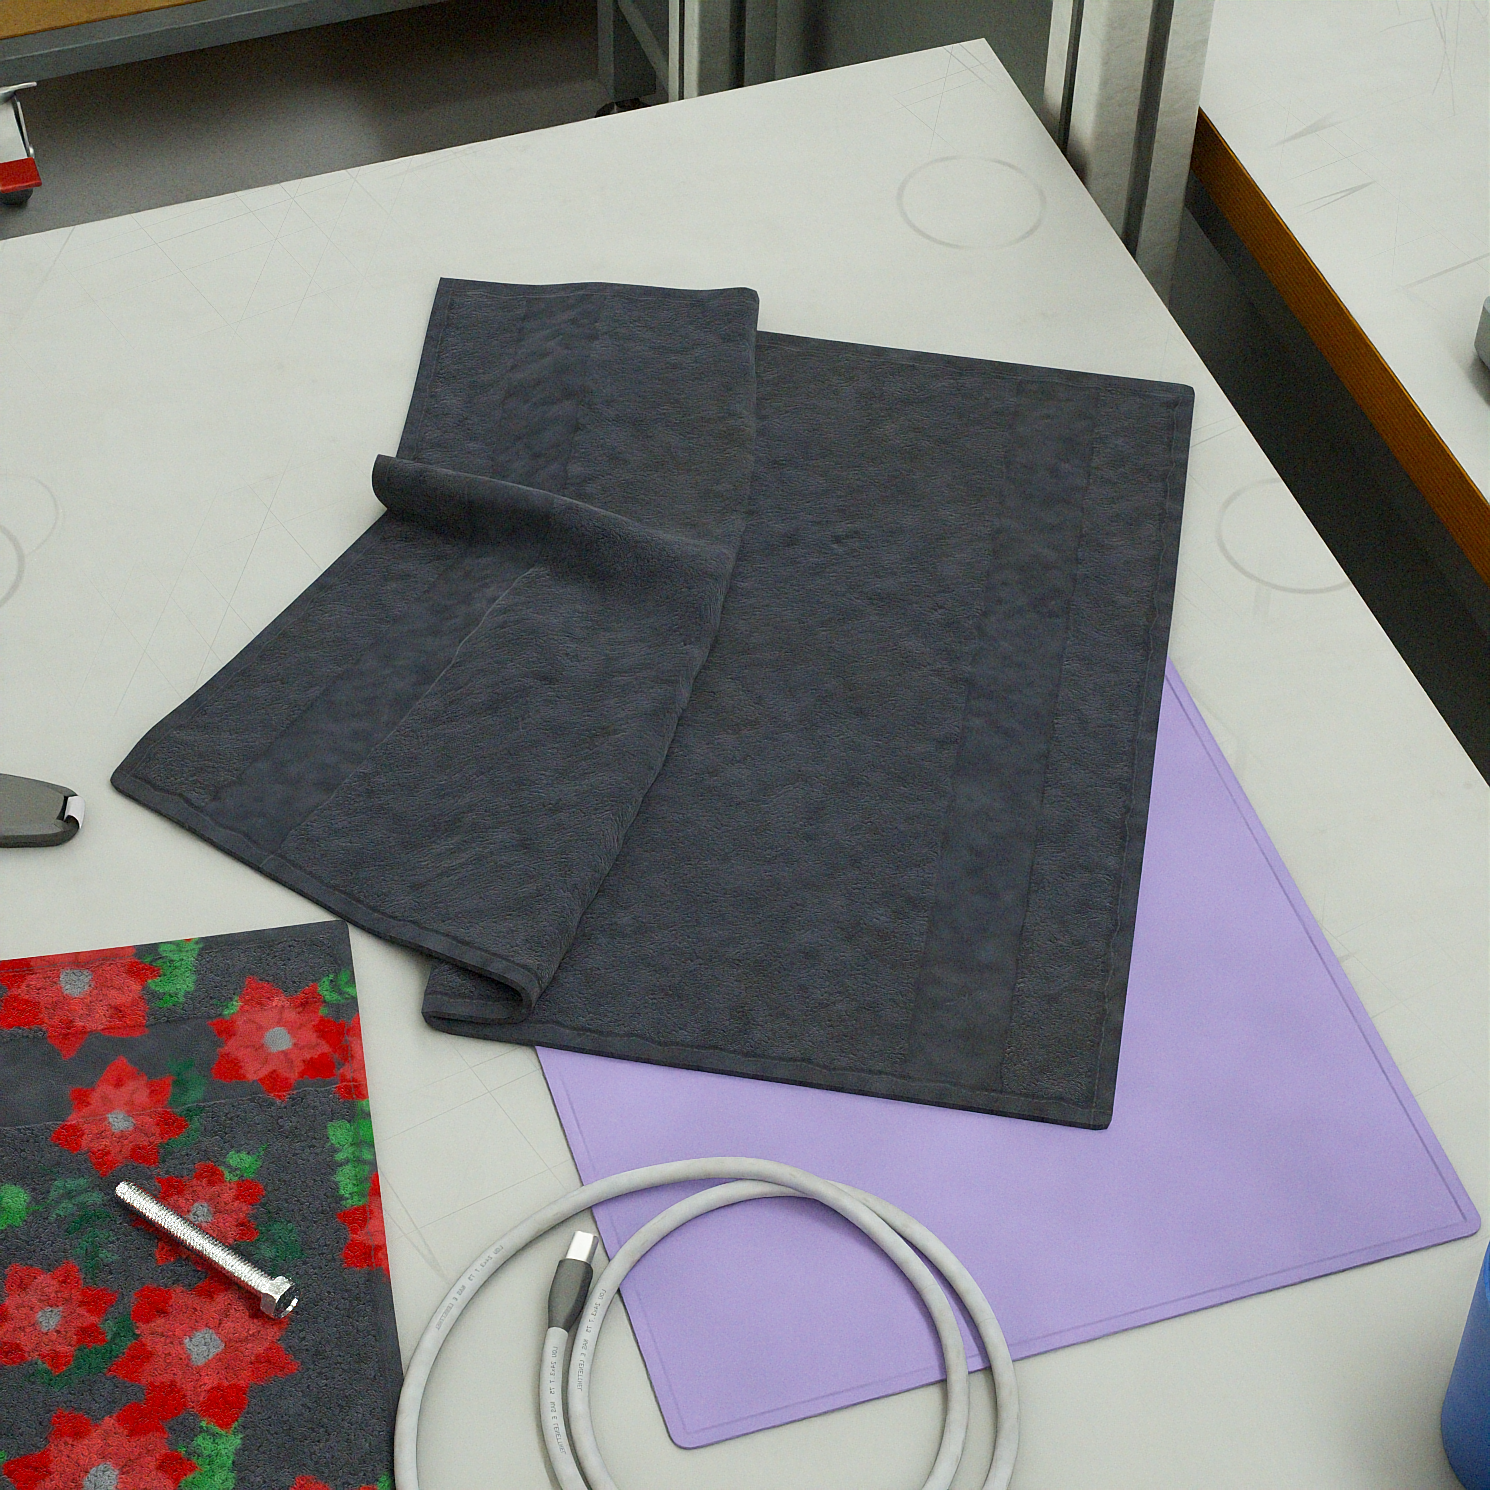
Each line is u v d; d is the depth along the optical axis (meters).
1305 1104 1.281
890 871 1.349
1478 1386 1.134
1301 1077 1.290
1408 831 1.377
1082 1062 1.288
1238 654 1.442
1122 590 1.458
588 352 1.540
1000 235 1.627
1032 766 1.389
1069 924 1.333
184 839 1.360
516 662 1.403
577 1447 1.171
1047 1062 1.287
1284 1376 1.203
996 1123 1.272
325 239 1.614
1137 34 1.620
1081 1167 1.260
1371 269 1.616
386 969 1.318
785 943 1.323
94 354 1.556
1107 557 1.472
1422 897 1.354
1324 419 1.713
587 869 1.328
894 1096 1.276
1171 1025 1.305
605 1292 1.211
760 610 1.446
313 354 1.559
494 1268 1.221
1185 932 1.336
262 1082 1.275
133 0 2.773
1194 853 1.364
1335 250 1.625
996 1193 1.251
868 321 1.583
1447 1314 1.222
